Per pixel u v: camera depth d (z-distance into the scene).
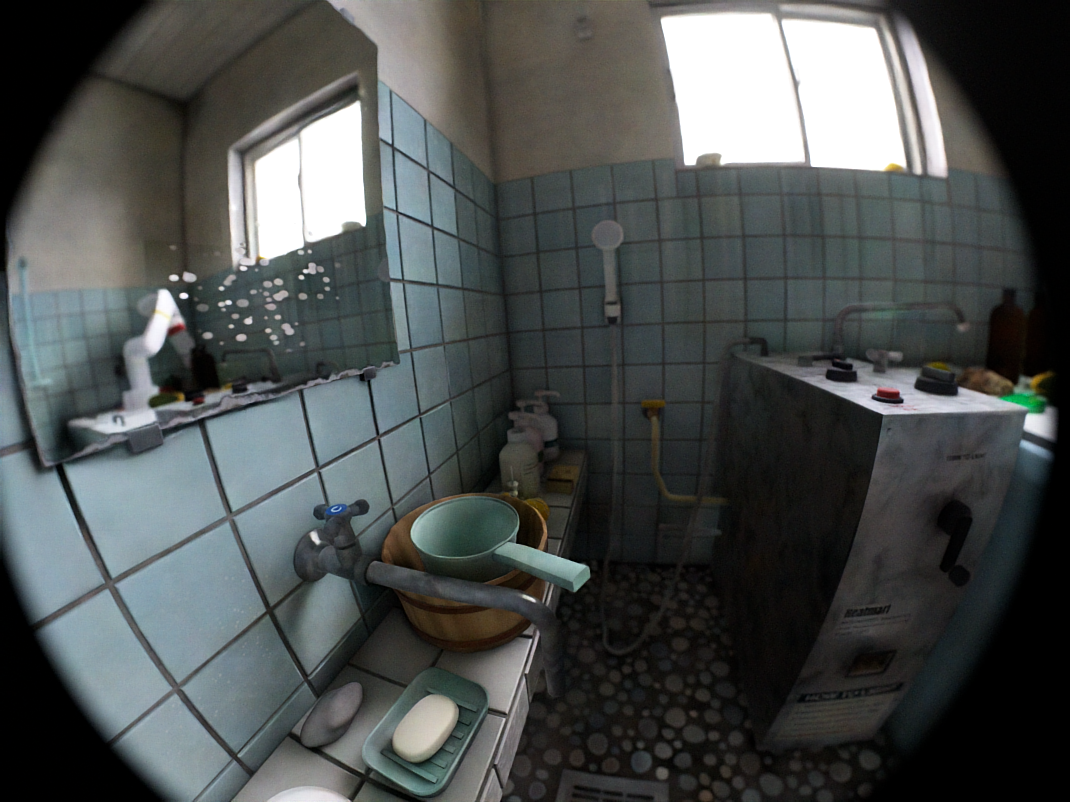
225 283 0.239
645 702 0.577
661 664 0.659
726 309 0.796
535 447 0.817
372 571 0.295
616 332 0.892
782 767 0.372
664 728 0.512
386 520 0.454
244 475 0.262
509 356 0.998
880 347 0.684
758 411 0.613
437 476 0.594
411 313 0.524
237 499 0.253
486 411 0.821
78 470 0.138
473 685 0.304
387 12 0.399
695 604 0.819
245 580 0.249
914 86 0.508
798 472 0.445
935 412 0.242
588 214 0.842
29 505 0.105
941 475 0.249
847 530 0.310
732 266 0.768
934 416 0.242
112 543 0.152
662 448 0.926
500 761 0.248
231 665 0.217
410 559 0.473
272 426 0.294
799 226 0.692
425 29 0.509
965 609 0.275
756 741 0.406
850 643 0.316
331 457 0.365
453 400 0.660
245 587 0.248
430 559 0.378
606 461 0.980
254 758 0.205
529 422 0.825
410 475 0.515
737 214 0.734
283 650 0.272
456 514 0.495
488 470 0.833
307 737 0.231
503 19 0.760
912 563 0.274
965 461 0.236
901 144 0.608
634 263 0.838
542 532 0.426
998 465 0.219
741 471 0.703
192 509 0.214
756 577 0.565
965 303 0.569
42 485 0.115
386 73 0.423
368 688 0.314
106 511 0.152
